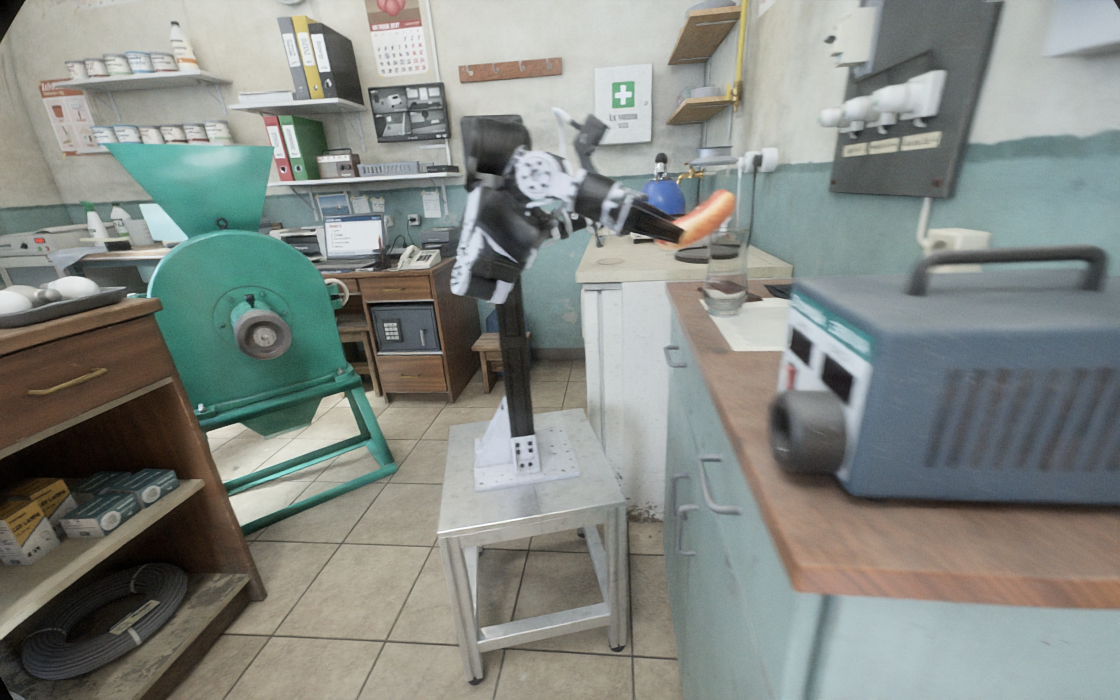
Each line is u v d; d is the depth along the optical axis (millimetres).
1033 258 334
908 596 293
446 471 1106
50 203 2923
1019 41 540
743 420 467
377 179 2444
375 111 2512
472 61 2453
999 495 321
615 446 1503
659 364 1348
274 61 2554
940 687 333
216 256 1461
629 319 1306
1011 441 305
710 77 2245
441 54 2456
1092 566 284
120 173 2883
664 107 2443
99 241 2505
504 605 1287
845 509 339
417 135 2537
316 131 2584
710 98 1749
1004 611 302
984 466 314
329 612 1298
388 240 2869
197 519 1245
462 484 1054
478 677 1078
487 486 1026
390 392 2519
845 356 337
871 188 818
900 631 317
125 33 2580
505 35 2394
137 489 1075
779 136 1308
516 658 1142
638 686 1065
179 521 1254
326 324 1719
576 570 1390
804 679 361
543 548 1481
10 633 1161
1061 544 301
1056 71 495
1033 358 283
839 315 346
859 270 885
